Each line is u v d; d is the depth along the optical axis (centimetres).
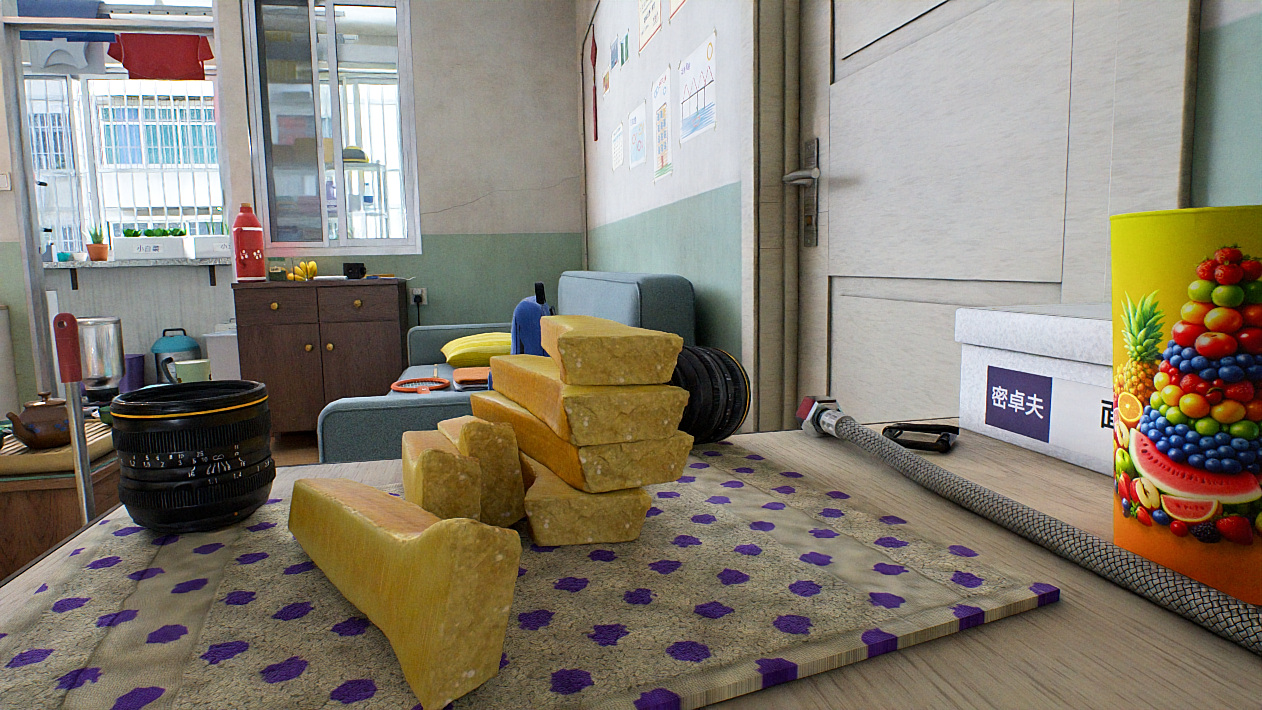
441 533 16.6
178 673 18.5
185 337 498.0
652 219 222.9
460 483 22.9
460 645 16.6
